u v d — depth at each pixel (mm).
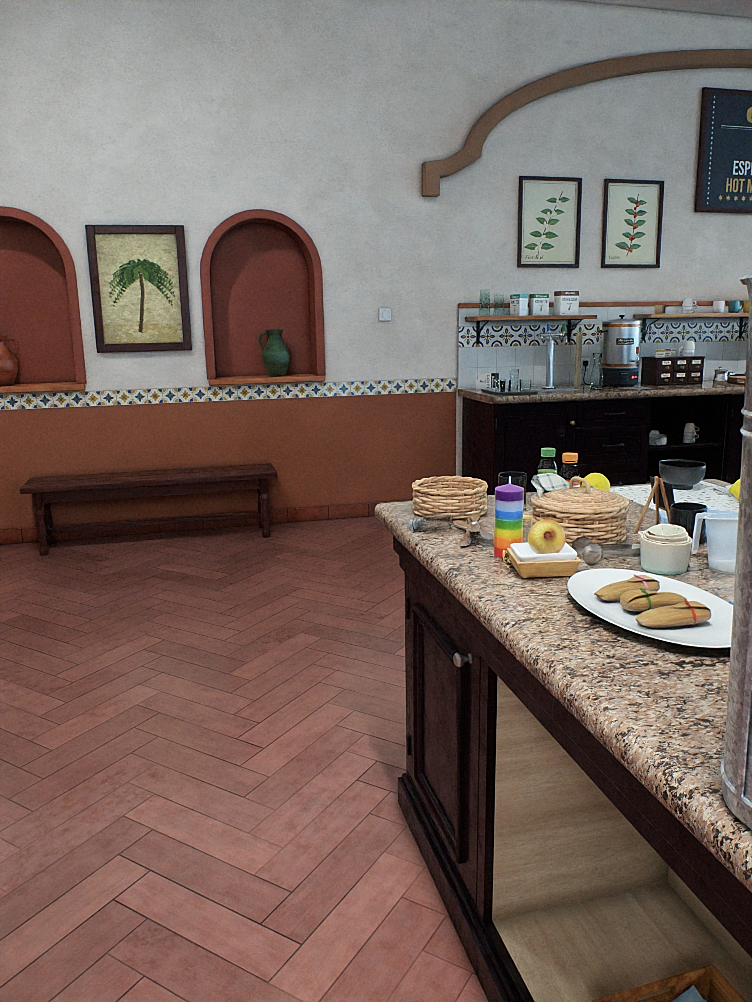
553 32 5309
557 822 1668
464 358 5645
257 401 5362
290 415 5439
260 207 5096
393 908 1884
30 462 5089
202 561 4706
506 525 1591
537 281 5666
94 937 1805
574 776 1652
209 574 4457
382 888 1952
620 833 1718
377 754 2566
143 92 4784
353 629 3621
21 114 4649
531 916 1691
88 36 4646
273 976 1689
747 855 718
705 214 5875
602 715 975
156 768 2503
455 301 5550
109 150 4808
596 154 5568
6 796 2361
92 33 4647
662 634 1190
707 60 5525
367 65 5065
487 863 1647
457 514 1929
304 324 5544
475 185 5406
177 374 5196
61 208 4812
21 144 4684
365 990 1650
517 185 5478
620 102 5529
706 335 6085
